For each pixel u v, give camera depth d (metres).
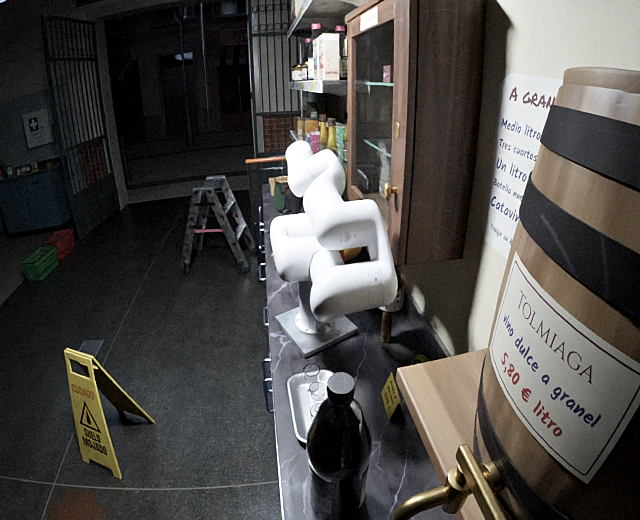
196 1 4.249
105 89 4.443
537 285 0.181
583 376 0.144
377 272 0.629
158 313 2.694
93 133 4.221
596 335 0.137
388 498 0.581
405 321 1.056
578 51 0.348
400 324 1.044
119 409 1.782
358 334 1.013
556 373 0.162
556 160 0.171
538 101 0.446
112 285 3.084
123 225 4.495
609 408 0.130
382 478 0.619
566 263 0.155
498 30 0.505
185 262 3.197
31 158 4.398
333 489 0.477
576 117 0.150
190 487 1.448
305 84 1.351
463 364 0.414
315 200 0.697
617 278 0.125
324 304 0.613
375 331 1.021
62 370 2.060
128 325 2.546
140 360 2.208
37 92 4.028
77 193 3.917
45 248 3.448
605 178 0.131
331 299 0.610
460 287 0.759
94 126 4.546
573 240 0.151
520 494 0.196
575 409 0.149
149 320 2.609
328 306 0.614
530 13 0.419
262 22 4.425
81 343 2.328
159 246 3.829
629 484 0.123
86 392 1.376
